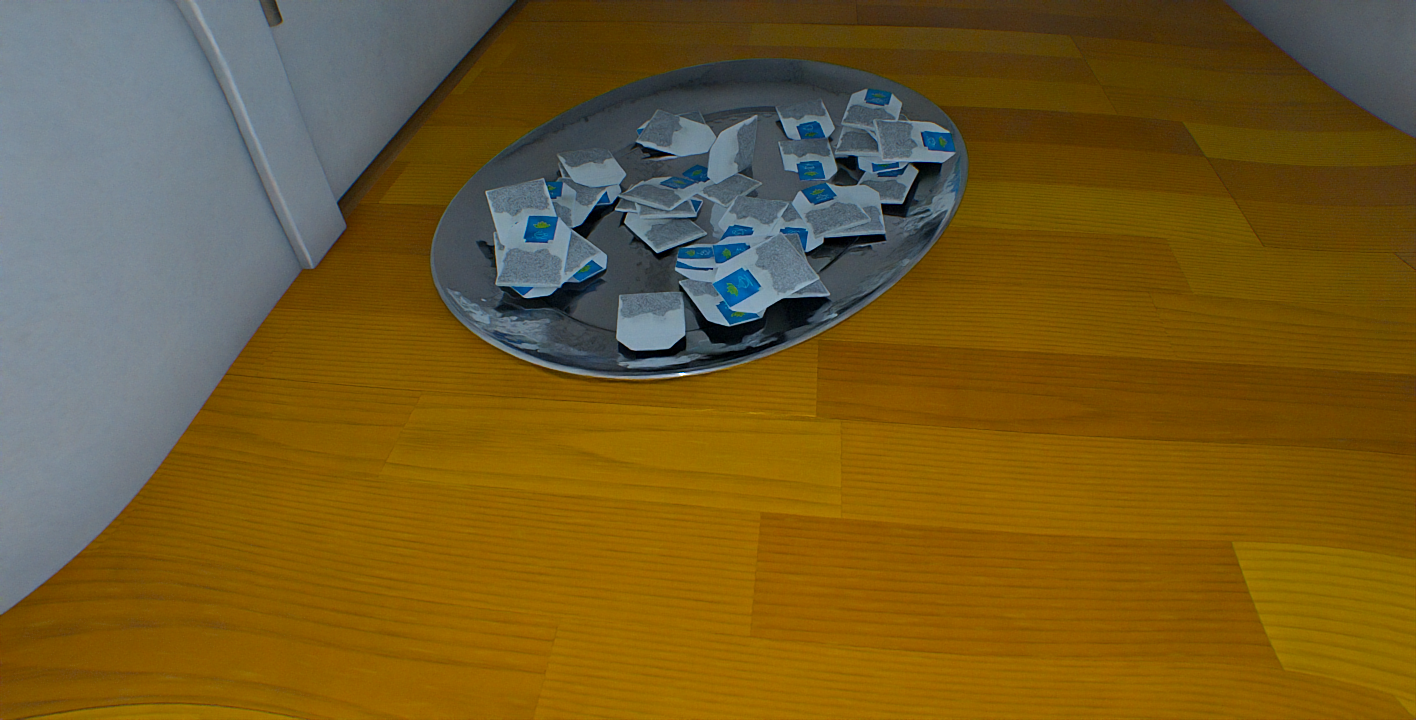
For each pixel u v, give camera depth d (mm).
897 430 422
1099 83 738
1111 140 653
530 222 528
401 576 363
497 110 724
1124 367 452
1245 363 451
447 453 419
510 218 538
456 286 495
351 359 476
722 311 481
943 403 436
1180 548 360
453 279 500
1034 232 555
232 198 466
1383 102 679
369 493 400
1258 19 858
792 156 629
